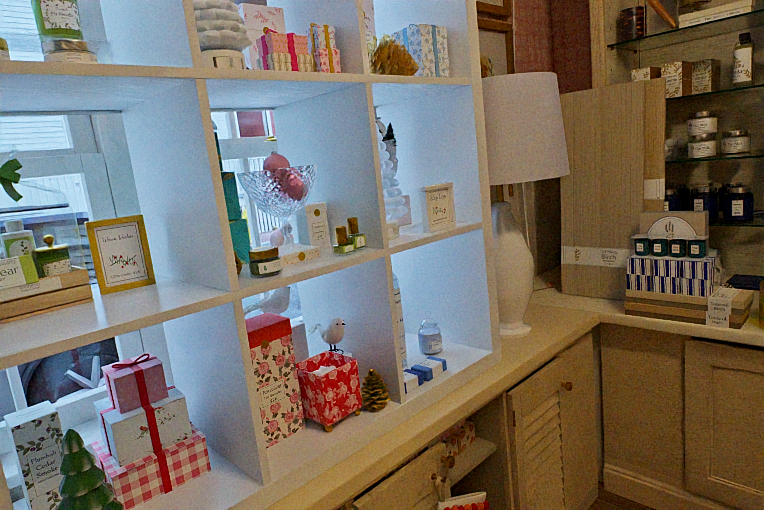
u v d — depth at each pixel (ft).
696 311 5.161
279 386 3.544
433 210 4.256
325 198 4.059
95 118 3.803
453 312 4.958
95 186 3.805
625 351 5.954
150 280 3.343
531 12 7.263
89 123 3.861
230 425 3.271
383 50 3.887
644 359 5.815
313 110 3.943
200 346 3.358
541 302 6.441
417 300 5.276
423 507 3.905
